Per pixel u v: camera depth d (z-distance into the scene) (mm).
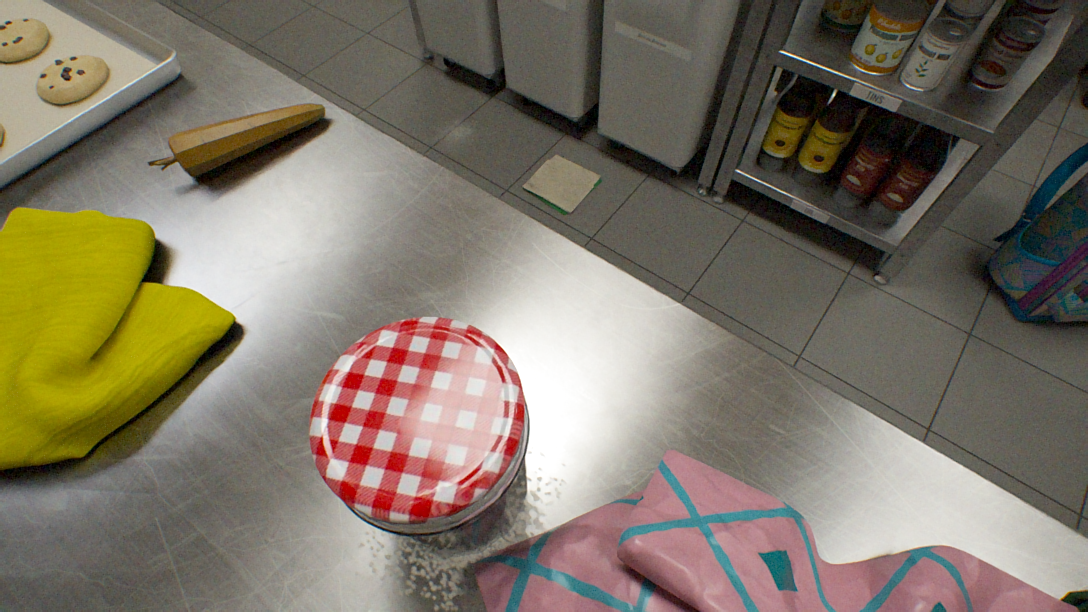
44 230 385
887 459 320
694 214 1585
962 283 1445
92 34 549
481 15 1599
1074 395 1281
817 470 318
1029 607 266
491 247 406
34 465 320
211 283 395
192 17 2153
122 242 386
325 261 403
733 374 350
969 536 298
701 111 1387
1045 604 266
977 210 1568
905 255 1340
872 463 319
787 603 242
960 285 1442
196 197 438
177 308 363
